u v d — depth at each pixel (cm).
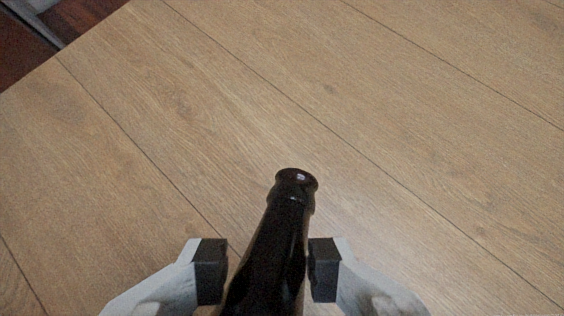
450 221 23.2
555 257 21.7
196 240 9.5
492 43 29.3
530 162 24.5
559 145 24.9
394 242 22.9
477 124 26.1
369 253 22.7
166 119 28.7
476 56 28.9
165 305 7.3
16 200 26.6
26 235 25.3
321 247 9.2
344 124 27.1
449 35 30.1
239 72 30.3
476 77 28.0
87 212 25.7
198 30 32.9
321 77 29.3
